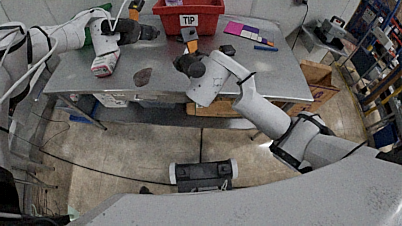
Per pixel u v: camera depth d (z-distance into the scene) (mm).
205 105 313
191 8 643
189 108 1228
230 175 1106
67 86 659
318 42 776
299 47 1108
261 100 286
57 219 72
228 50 728
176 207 53
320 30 773
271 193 55
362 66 1553
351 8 568
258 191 58
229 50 728
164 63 716
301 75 702
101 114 1288
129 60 735
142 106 1335
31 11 549
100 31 269
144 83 653
